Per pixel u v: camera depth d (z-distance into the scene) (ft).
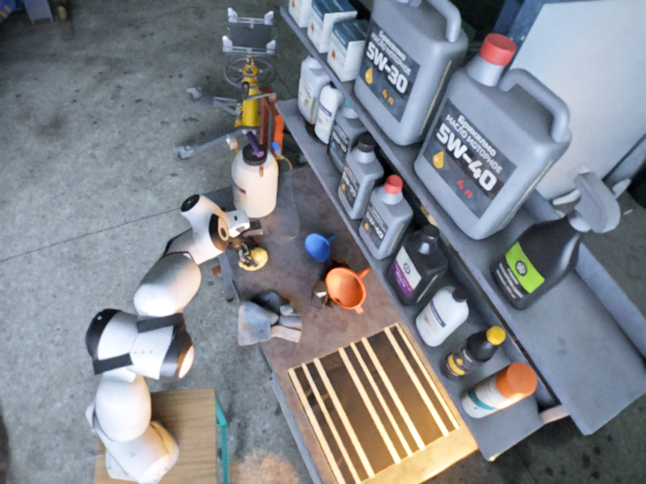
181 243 3.718
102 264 7.725
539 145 1.850
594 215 1.671
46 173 8.720
